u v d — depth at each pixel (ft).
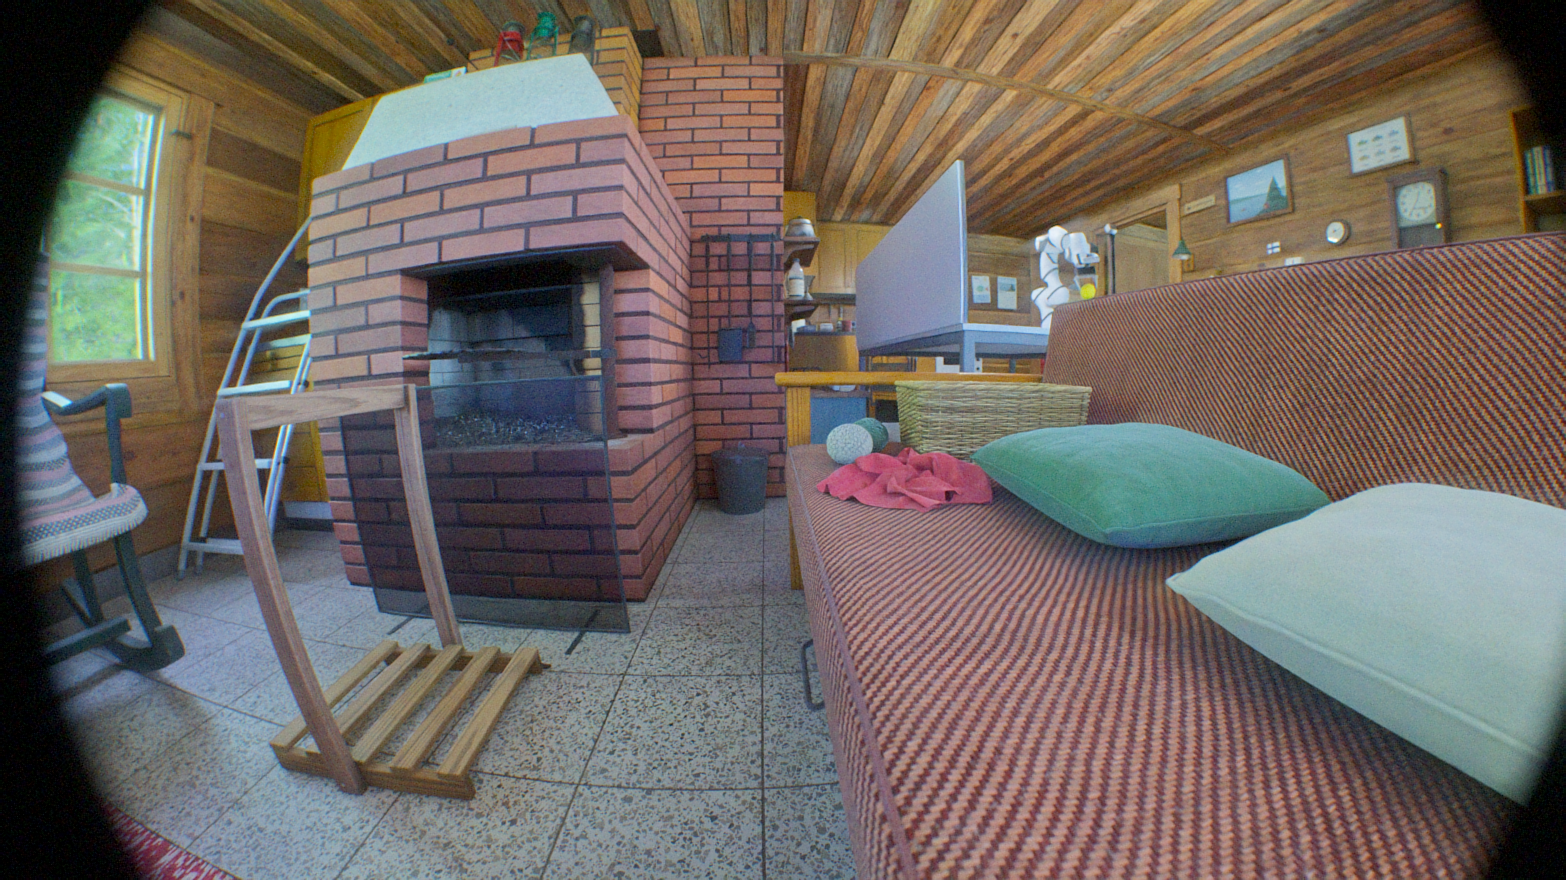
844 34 5.649
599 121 3.183
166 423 2.950
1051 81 6.312
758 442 7.225
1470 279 0.794
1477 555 0.368
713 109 6.261
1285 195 6.040
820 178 11.508
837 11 5.125
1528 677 0.209
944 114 7.915
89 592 1.433
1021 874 0.428
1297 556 0.632
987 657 0.920
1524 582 0.277
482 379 5.157
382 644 2.499
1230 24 3.855
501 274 4.699
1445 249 0.883
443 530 3.128
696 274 6.701
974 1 4.733
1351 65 3.517
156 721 1.249
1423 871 0.214
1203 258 8.458
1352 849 0.295
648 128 6.207
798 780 2.052
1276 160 6.018
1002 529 1.720
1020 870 0.434
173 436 3.042
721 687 2.811
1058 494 1.516
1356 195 4.653
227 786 1.158
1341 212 5.008
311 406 1.595
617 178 3.294
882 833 0.570
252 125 3.481
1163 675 0.769
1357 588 0.495
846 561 1.485
